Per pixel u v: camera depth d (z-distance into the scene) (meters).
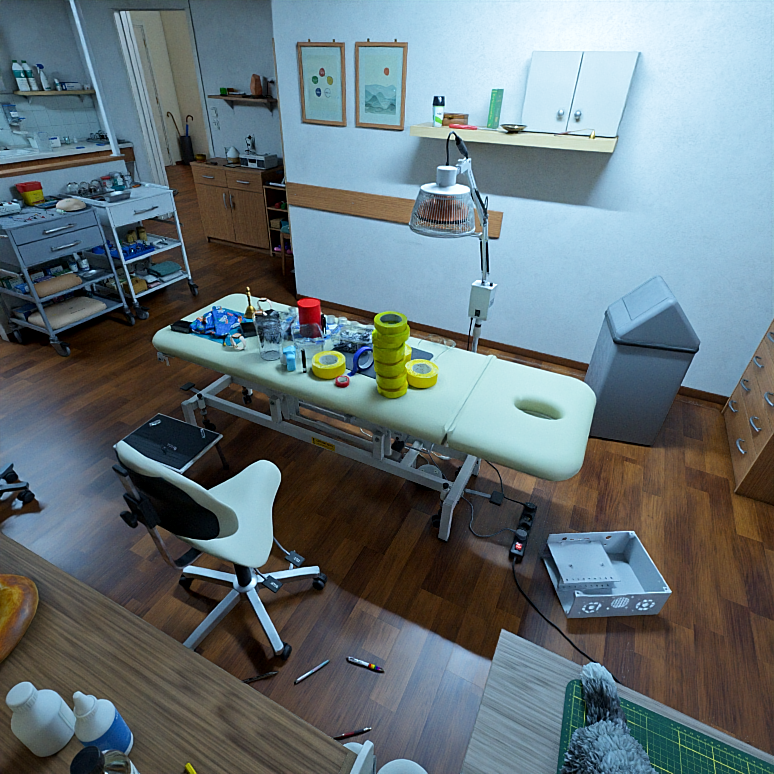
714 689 1.591
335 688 1.561
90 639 0.891
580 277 2.948
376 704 1.525
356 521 2.126
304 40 2.982
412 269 3.443
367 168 3.213
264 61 4.394
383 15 2.717
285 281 4.428
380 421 1.746
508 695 0.863
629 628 1.752
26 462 2.390
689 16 2.174
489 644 1.690
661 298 2.214
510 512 2.191
